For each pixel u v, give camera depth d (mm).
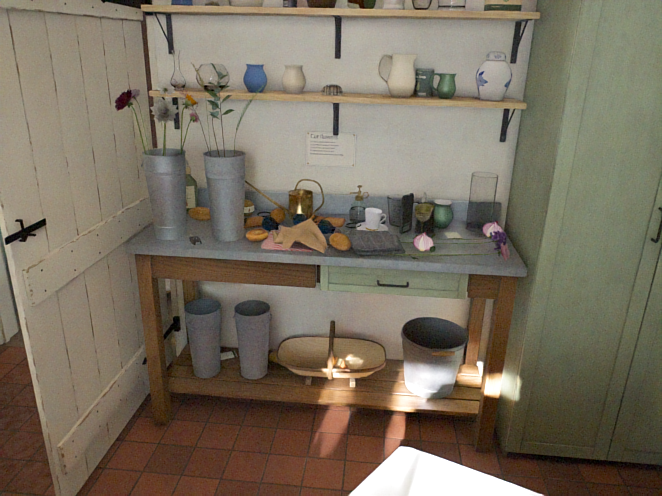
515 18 1980
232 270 2100
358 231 2177
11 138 1546
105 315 2138
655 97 1699
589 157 1784
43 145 1691
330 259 1999
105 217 2091
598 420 2134
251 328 2365
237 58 2317
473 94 2274
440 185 2424
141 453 2229
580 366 2058
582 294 1955
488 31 2183
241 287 2706
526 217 2104
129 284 2324
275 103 2368
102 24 1985
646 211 1827
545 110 1935
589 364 2051
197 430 2368
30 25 1596
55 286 1762
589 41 1657
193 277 2128
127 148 2232
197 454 2231
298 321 2742
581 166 1796
